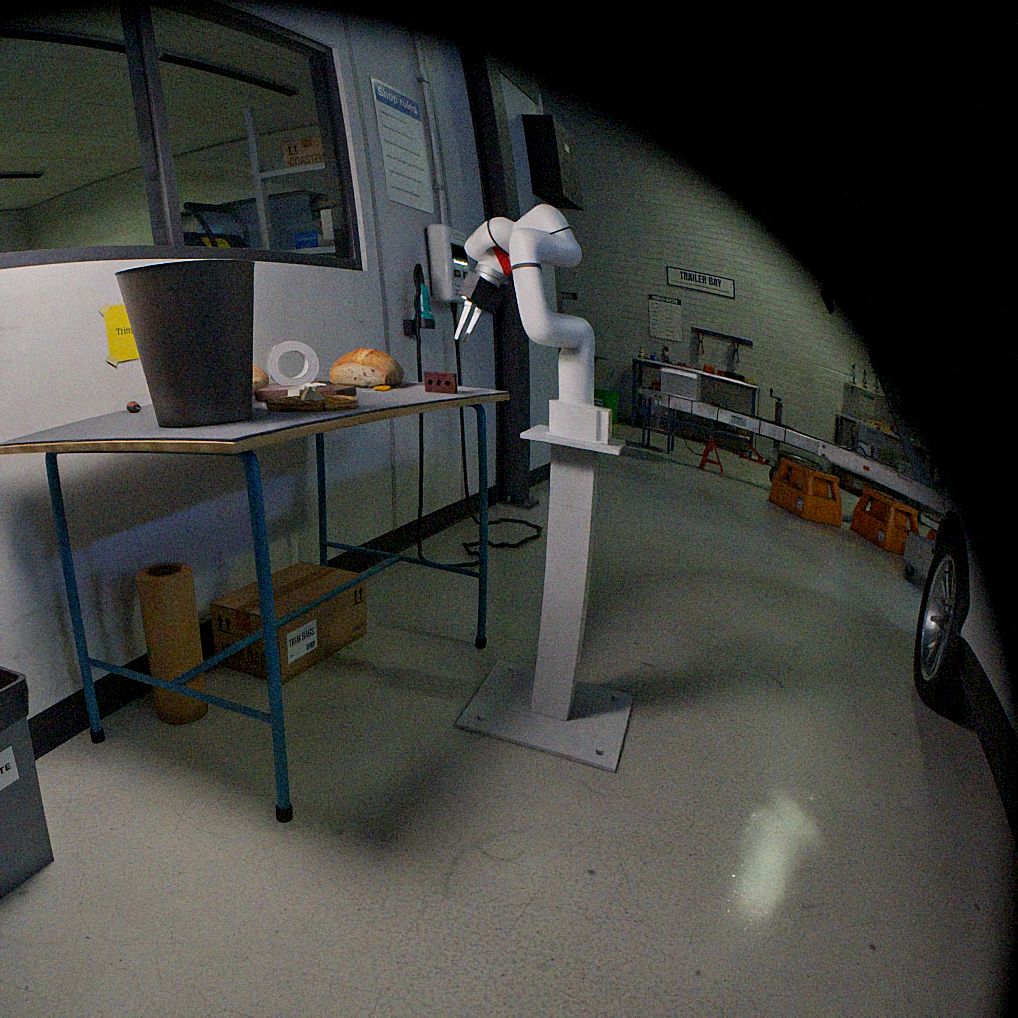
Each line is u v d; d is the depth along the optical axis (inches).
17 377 52.63
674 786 56.69
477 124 81.00
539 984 43.15
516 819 55.87
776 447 163.67
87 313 54.22
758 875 46.78
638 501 138.60
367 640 83.61
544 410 140.50
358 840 56.15
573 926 46.39
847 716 62.90
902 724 60.57
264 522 44.81
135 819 61.32
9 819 52.88
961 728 58.56
